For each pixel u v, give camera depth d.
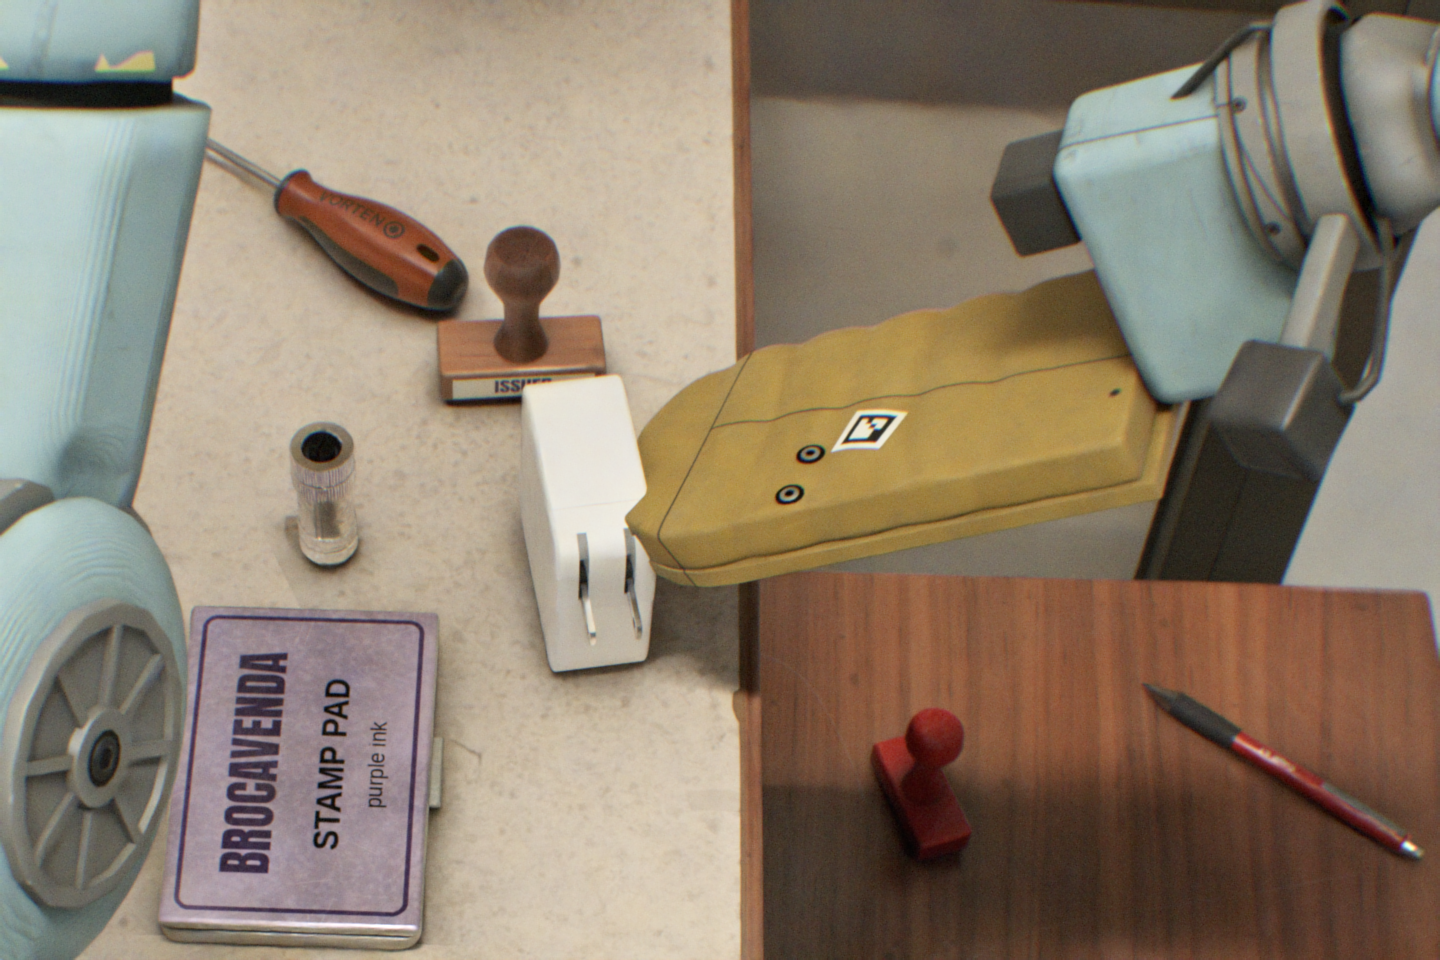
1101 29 1.106
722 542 0.803
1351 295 1.198
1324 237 0.673
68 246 0.502
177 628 0.548
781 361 0.850
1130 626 1.255
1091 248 0.725
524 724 0.876
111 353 0.516
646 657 0.888
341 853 0.838
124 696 0.528
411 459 0.926
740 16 1.028
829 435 0.807
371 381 0.942
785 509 0.789
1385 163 0.661
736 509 0.803
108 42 0.501
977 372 0.792
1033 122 1.155
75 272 0.503
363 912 0.828
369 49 1.019
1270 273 0.712
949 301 1.257
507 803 0.862
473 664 0.887
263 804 0.846
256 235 0.974
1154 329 0.736
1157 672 1.243
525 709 0.879
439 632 0.893
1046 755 1.222
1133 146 0.701
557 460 0.836
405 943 0.833
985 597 1.263
